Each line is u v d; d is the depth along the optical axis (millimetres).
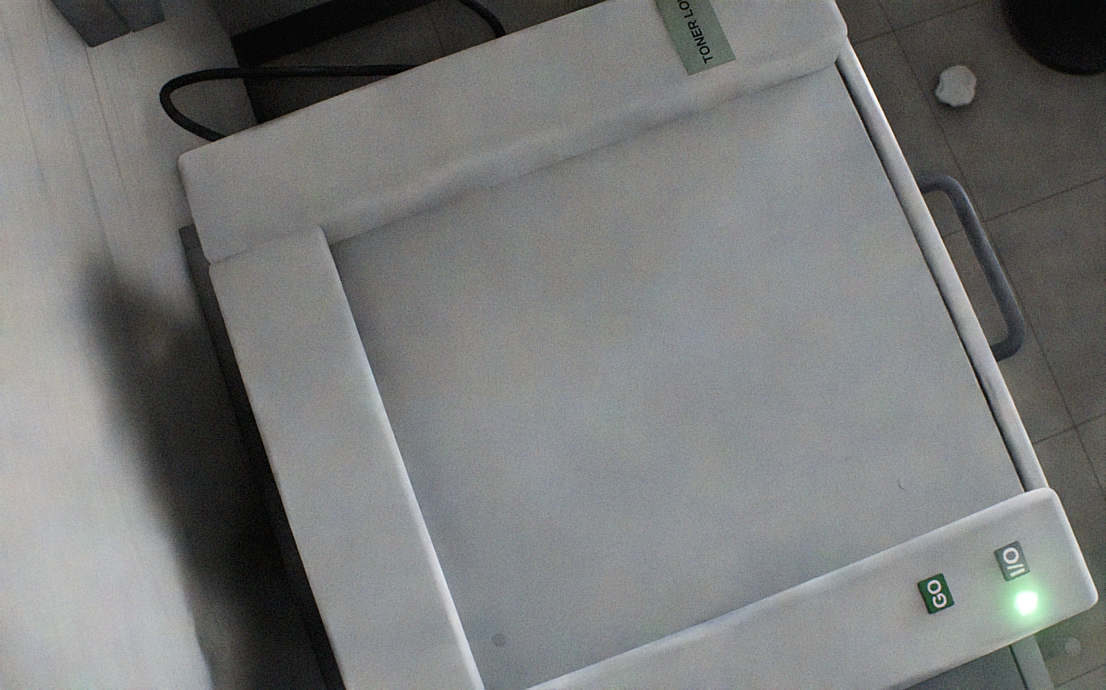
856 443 631
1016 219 1696
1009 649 813
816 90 671
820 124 667
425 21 1777
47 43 704
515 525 627
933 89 1738
